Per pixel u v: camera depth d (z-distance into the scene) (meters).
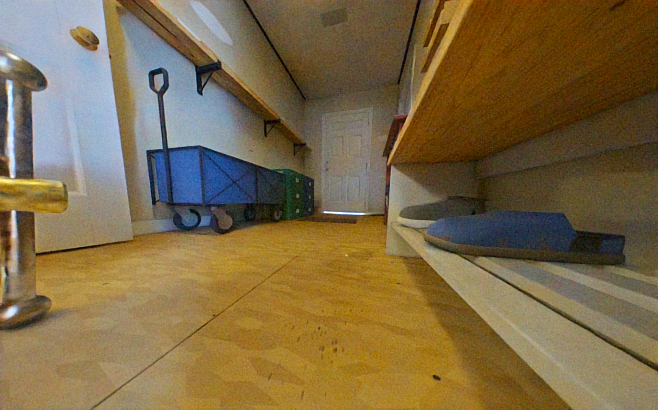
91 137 0.673
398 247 0.669
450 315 0.318
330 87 2.745
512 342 0.106
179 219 1.052
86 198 0.670
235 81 1.324
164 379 0.195
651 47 0.156
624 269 0.209
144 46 0.922
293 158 2.768
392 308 0.336
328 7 1.617
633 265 0.222
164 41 1.008
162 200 0.964
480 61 0.175
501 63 0.177
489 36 0.149
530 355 0.094
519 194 0.438
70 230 0.640
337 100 2.926
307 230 1.220
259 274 0.477
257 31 1.790
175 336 0.256
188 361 0.217
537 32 0.145
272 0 1.570
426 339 0.261
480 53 0.166
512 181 0.461
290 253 0.675
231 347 0.239
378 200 2.927
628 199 0.254
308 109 3.087
